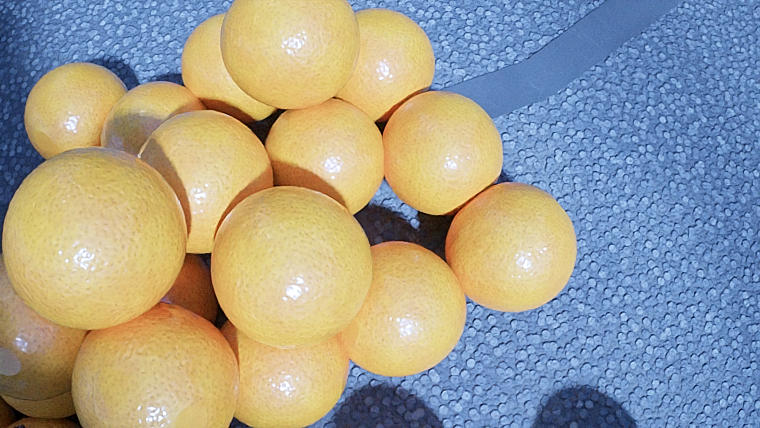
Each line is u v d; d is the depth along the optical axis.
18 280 0.147
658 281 0.295
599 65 0.341
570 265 0.244
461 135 0.247
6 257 0.148
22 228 0.144
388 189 0.314
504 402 0.276
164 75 0.340
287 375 0.215
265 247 0.183
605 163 0.319
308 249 0.185
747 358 0.279
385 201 0.311
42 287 0.146
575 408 0.274
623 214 0.308
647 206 0.310
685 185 0.314
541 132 0.325
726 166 0.318
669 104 0.332
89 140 0.272
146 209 0.164
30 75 0.343
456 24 0.350
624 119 0.328
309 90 0.232
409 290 0.227
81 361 0.170
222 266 0.189
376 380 0.280
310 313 0.186
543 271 0.234
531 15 0.353
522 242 0.232
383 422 0.273
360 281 0.200
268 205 0.194
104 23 0.355
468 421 0.273
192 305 0.240
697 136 0.325
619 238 0.304
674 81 0.338
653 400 0.274
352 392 0.278
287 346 0.198
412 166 0.252
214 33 0.266
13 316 0.167
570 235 0.243
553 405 0.275
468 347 0.285
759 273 0.296
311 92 0.234
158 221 0.167
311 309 0.186
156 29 0.352
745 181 0.315
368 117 0.269
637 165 0.318
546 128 0.326
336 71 0.232
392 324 0.223
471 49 0.344
